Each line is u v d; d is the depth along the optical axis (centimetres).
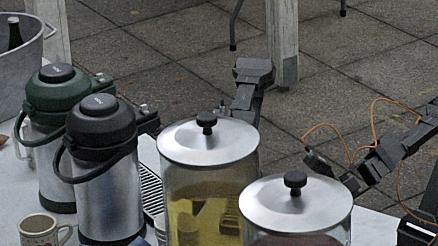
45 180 264.3
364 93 479.6
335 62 507.6
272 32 470.9
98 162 241.0
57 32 356.9
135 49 529.8
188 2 577.8
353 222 292.9
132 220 250.3
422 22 542.4
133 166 245.9
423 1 565.3
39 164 263.6
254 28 545.0
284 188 187.4
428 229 259.5
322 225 179.1
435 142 440.3
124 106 243.1
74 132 239.6
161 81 498.6
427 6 559.4
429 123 250.4
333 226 179.7
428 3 562.7
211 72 504.3
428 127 249.4
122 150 240.8
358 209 298.2
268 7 467.9
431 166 424.5
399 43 522.5
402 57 509.1
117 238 250.0
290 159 433.8
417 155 432.2
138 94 488.4
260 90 297.0
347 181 238.0
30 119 259.0
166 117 468.6
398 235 263.7
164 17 561.9
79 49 532.7
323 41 528.2
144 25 554.2
